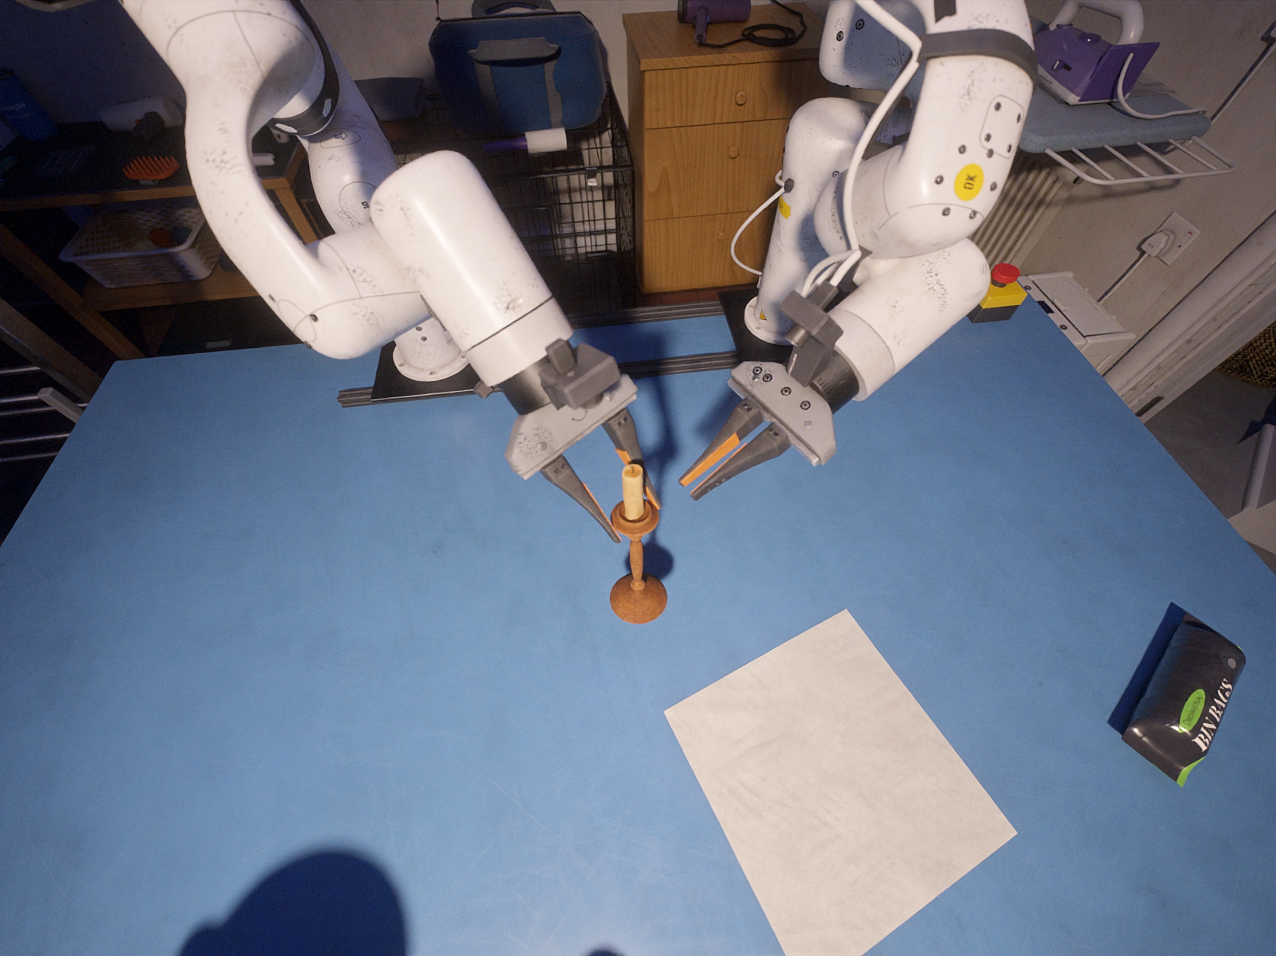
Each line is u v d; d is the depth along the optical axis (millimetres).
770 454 423
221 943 450
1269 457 1468
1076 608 607
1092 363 1299
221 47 291
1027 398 789
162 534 675
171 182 1392
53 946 450
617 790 510
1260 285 1068
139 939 452
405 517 685
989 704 550
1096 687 558
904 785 509
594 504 403
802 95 1510
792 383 421
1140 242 1271
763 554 650
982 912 456
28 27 1437
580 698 558
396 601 621
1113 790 505
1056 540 656
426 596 624
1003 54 295
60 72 1523
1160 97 1026
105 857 485
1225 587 619
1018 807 498
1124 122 968
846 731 536
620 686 564
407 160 1849
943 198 319
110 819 502
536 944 447
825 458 404
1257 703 547
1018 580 627
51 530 681
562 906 461
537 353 336
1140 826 489
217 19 288
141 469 734
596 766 522
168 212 1781
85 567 650
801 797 504
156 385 826
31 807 508
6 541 672
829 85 1499
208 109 288
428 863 480
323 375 834
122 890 471
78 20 1440
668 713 547
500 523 679
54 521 688
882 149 387
